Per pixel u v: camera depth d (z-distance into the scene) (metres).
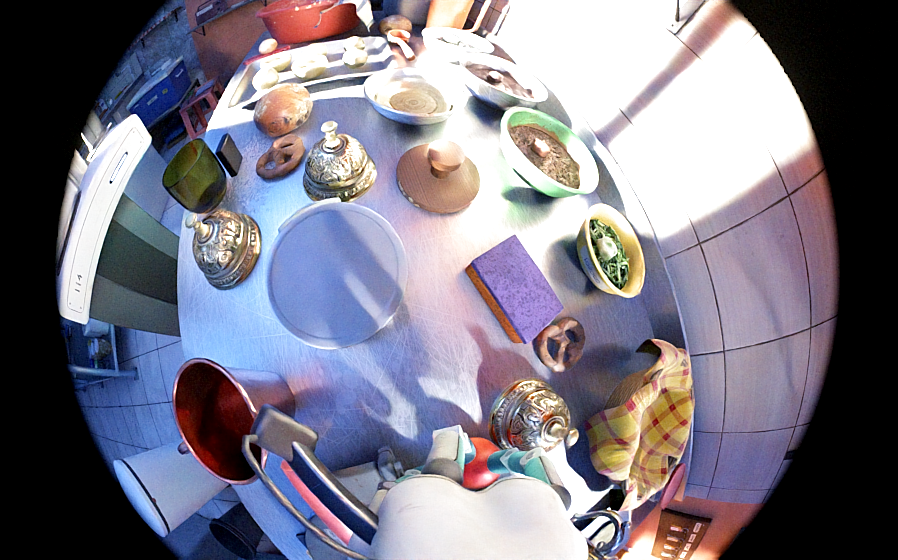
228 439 0.108
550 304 0.246
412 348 0.229
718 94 0.099
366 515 0.050
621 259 0.298
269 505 0.125
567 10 0.232
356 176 0.239
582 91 0.333
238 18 0.510
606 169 0.342
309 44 0.353
